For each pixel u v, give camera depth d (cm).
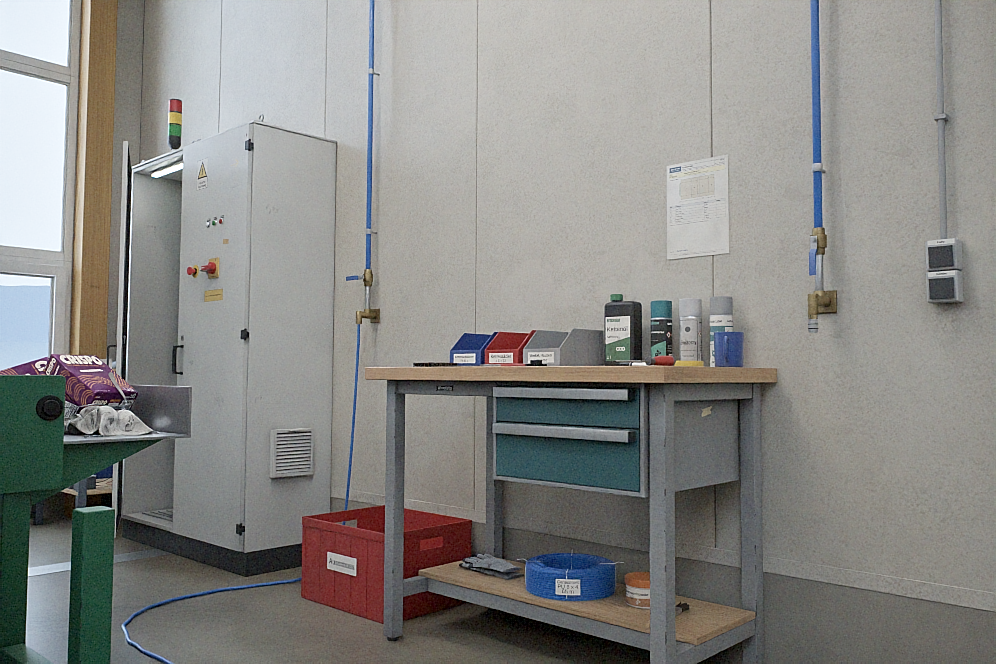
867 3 221.9
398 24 356.5
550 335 276.0
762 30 242.0
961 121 205.0
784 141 235.9
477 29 323.6
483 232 315.9
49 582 331.2
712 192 250.4
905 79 214.4
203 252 372.3
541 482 219.1
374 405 355.8
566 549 282.1
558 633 269.3
